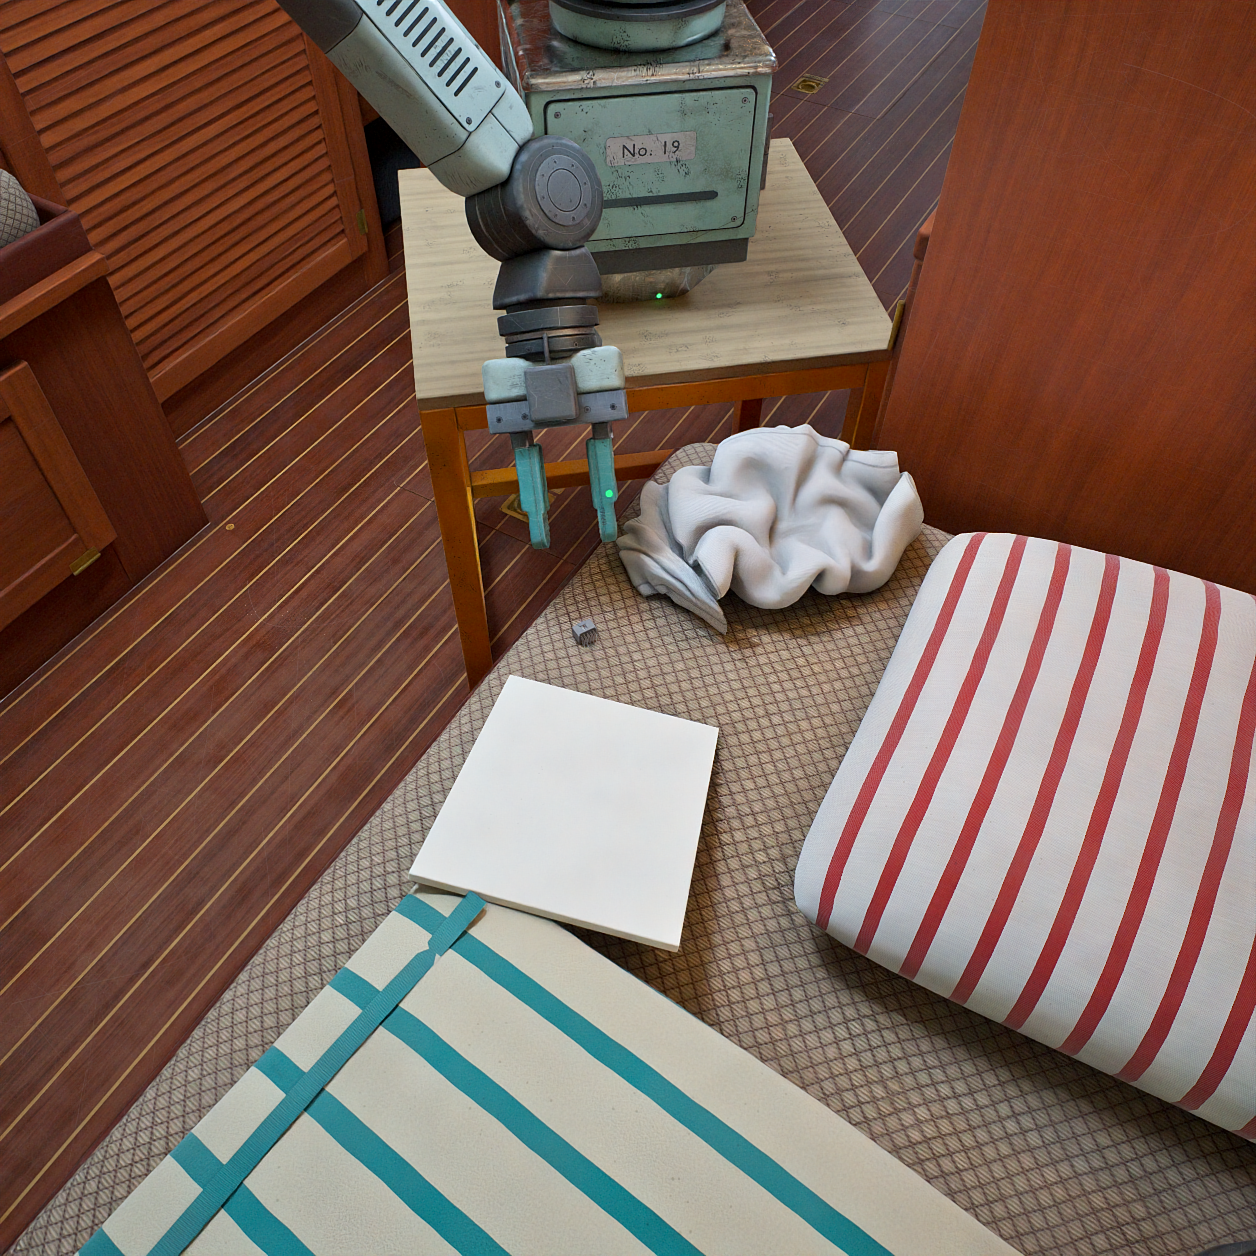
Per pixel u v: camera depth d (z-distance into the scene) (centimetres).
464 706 77.8
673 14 83.7
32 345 130.5
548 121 86.6
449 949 55.2
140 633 155.7
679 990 62.5
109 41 142.3
